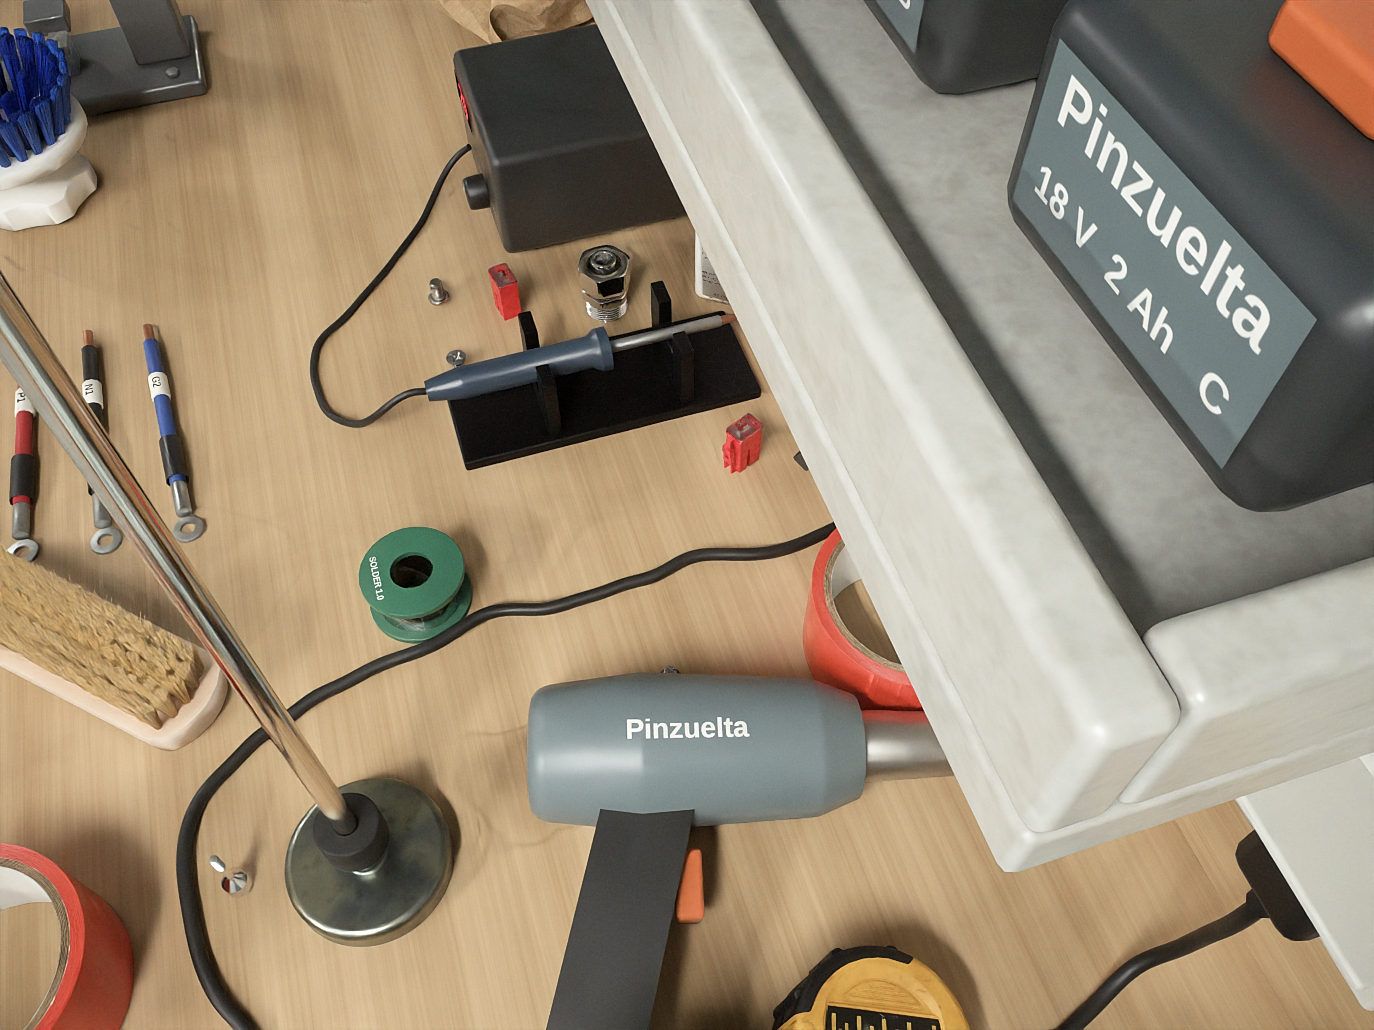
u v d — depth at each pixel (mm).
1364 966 314
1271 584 165
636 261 770
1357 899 326
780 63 184
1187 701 124
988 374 187
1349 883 328
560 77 744
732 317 689
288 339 733
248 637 613
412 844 535
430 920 531
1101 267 178
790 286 176
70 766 573
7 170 733
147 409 701
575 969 481
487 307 747
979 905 533
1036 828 141
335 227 790
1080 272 184
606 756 504
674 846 505
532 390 698
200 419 697
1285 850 332
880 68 232
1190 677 124
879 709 566
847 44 237
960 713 155
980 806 155
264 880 541
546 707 517
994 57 216
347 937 514
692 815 511
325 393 707
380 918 517
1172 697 123
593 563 638
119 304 750
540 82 741
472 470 674
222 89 876
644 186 748
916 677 167
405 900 521
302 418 697
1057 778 131
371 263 770
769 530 650
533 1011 509
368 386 710
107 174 822
